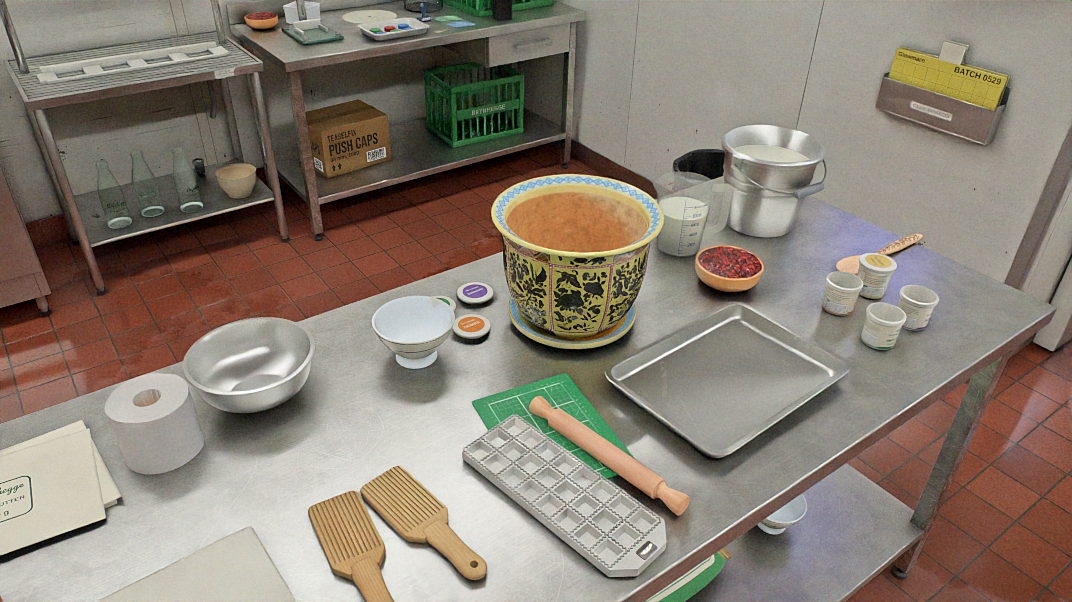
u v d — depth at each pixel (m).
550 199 1.472
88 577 0.987
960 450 1.754
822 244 1.736
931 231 2.676
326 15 3.494
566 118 3.936
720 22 3.125
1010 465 2.373
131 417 1.086
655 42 3.451
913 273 1.641
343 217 3.600
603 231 1.498
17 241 2.677
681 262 1.659
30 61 2.934
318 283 3.134
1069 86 2.201
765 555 1.836
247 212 3.621
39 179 3.214
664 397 1.294
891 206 2.769
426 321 1.386
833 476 2.050
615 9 3.590
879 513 1.949
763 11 2.945
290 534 1.049
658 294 1.554
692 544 1.049
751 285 1.536
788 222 1.743
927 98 2.487
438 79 3.718
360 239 3.434
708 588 1.758
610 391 1.306
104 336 2.814
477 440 1.175
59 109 3.139
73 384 2.593
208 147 3.562
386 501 1.083
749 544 1.862
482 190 3.863
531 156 4.219
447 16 3.517
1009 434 2.487
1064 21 2.161
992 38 2.324
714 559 1.751
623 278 1.310
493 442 1.185
